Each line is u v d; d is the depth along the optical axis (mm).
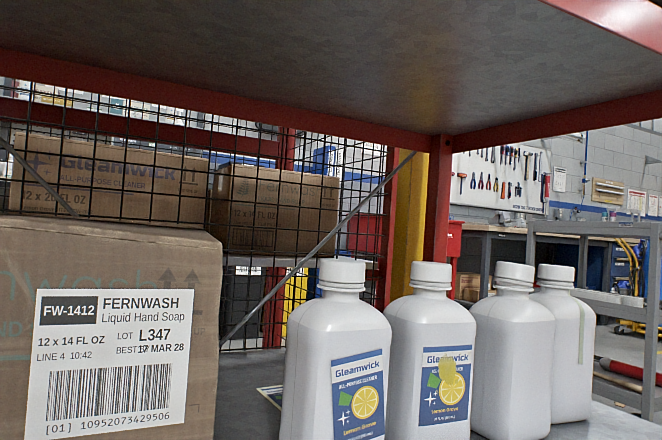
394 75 584
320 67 574
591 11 338
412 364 416
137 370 325
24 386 295
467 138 866
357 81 618
